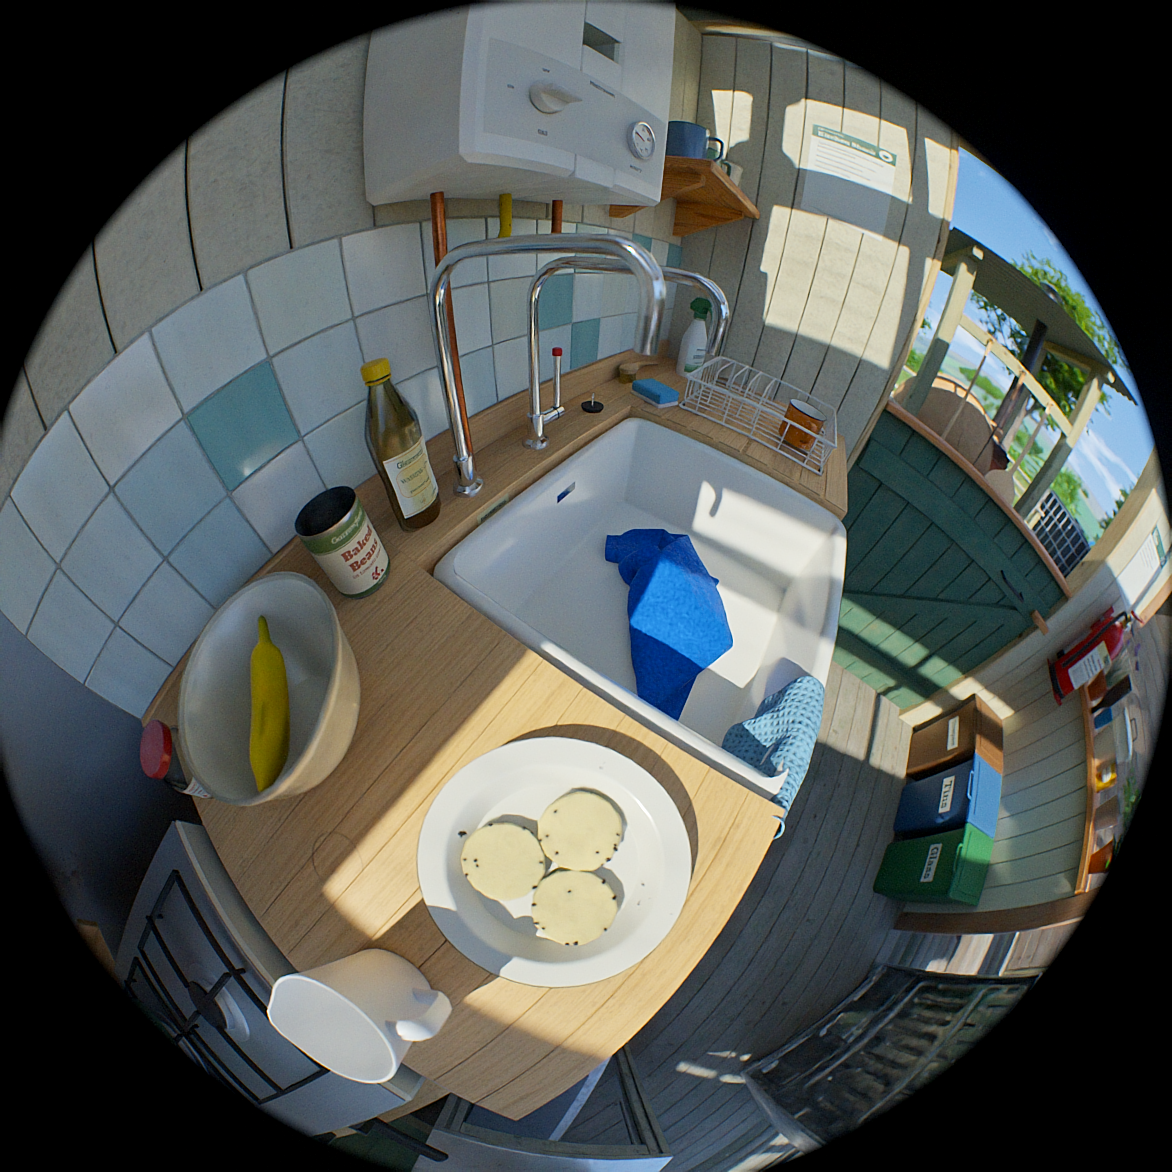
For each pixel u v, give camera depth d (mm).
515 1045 111
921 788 806
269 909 144
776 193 321
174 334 83
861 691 1216
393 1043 58
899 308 360
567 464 523
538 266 365
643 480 724
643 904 190
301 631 275
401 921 176
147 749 126
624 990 152
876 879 713
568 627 605
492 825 223
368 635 325
